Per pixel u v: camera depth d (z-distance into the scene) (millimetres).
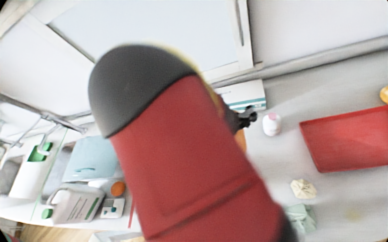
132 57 101
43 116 893
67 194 663
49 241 1919
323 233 451
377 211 426
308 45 614
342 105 576
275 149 592
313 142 556
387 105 501
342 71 628
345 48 603
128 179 96
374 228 413
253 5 491
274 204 89
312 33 571
